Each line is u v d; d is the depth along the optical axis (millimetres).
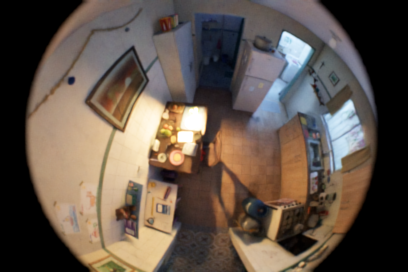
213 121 2491
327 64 787
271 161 2073
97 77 459
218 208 1754
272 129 2381
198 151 1460
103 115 589
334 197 516
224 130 2396
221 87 2932
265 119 2496
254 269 347
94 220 367
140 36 716
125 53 623
